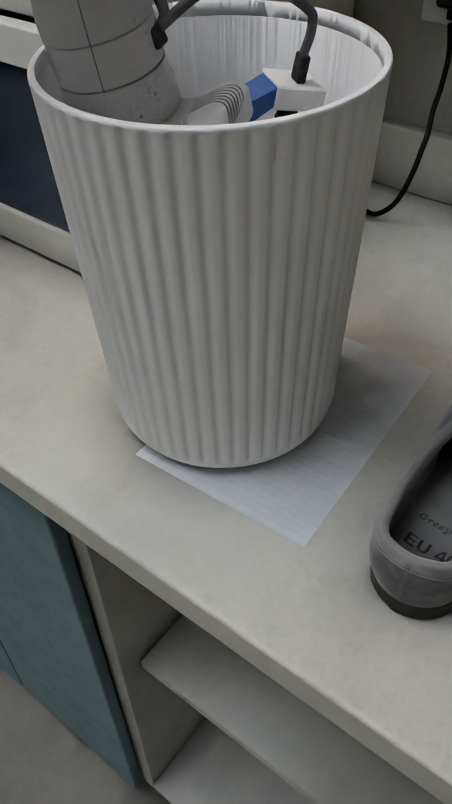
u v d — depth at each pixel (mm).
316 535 549
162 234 424
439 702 455
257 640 489
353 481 585
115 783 1267
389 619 497
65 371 694
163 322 476
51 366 700
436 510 545
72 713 1142
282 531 552
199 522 561
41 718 1353
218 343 481
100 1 393
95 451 618
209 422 541
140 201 411
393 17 827
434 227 860
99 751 1184
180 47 551
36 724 1346
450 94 836
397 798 792
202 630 944
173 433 564
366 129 425
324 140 398
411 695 459
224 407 528
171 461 607
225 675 899
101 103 432
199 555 539
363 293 769
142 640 898
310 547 541
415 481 543
